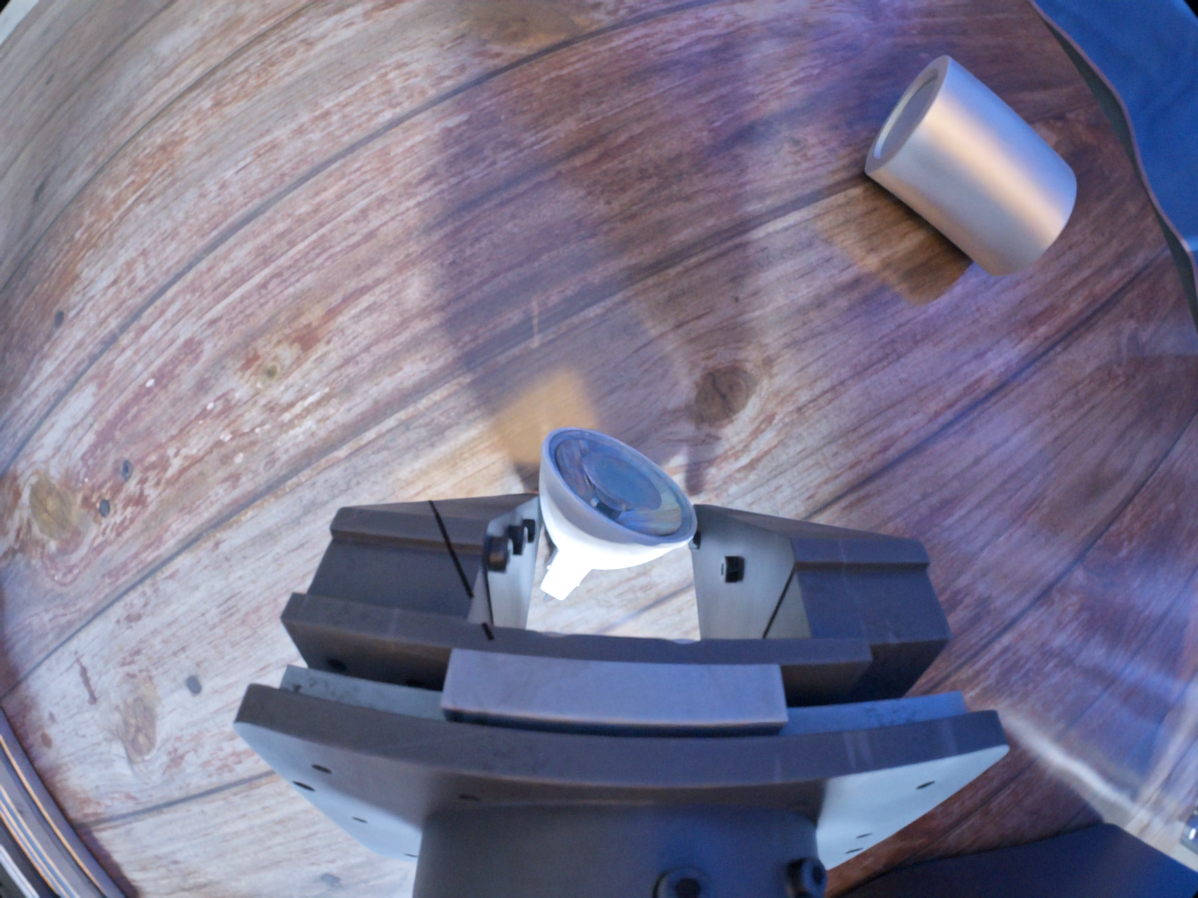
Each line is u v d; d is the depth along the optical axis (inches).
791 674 2.63
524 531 4.24
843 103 7.23
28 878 5.90
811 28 7.16
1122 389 7.58
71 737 7.19
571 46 7.07
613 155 7.17
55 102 6.59
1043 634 7.68
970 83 4.93
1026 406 7.50
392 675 2.79
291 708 2.18
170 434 7.10
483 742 2.19
